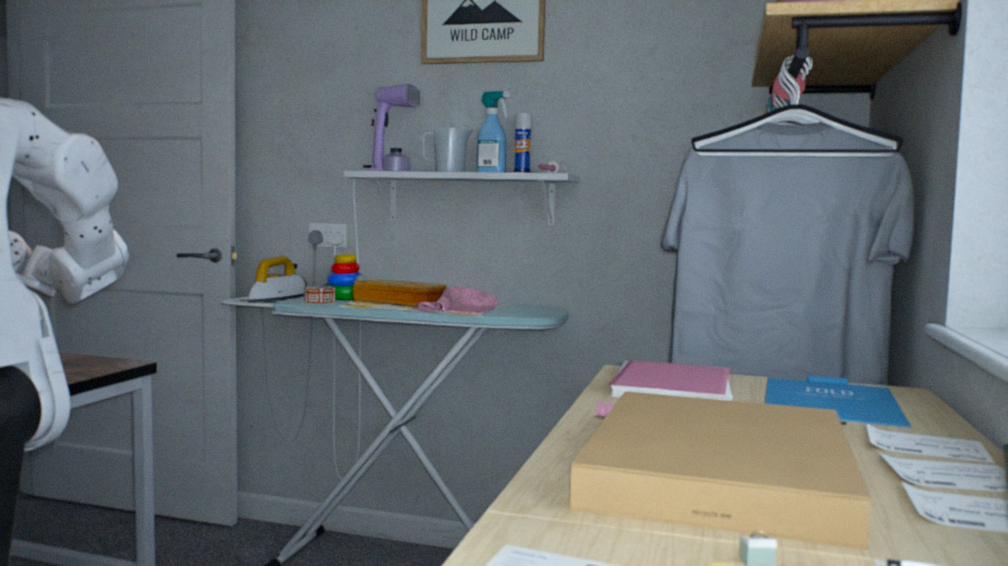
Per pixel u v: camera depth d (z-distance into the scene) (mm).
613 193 2551
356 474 2708
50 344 1284
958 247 1419
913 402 1338
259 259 2912
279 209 2874
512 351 2681
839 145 1649
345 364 2851
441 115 2683
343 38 2756
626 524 786
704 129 2461
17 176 1413
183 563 2605
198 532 2855
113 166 2916
